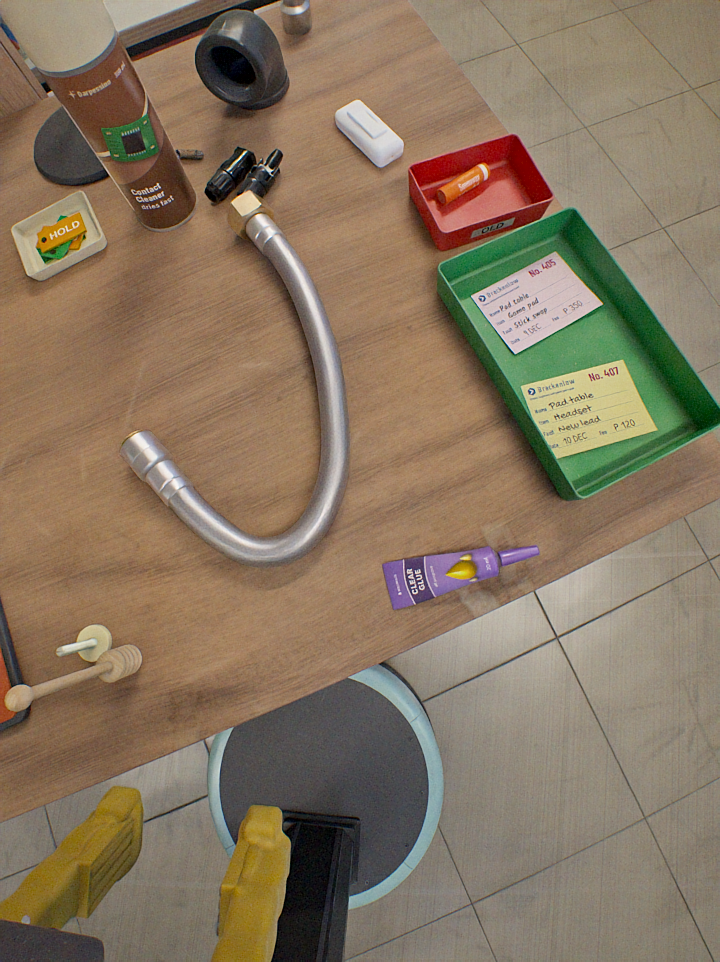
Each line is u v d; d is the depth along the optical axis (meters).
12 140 0.441
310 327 0.343
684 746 0.922
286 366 0.361
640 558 1.017
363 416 0.348
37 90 0.453
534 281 0.363
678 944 0.838
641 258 1.192
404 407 0.348
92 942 0.100
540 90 1.348
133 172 0.336
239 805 0.773
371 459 0.340
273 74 0.399
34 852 0.948
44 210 0.399
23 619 0.328
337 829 0.733
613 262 0.335
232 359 0.366
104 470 0.351
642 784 0.911
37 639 0.324
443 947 0.865
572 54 1.377
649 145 1.278
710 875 0.862
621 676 0.963
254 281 0.381
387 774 0.771
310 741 0.791
